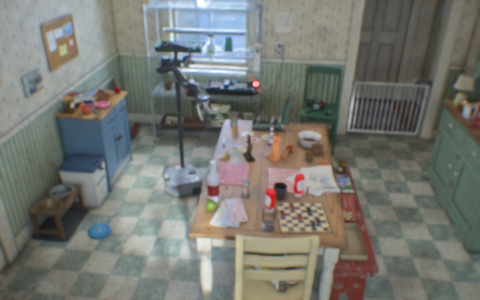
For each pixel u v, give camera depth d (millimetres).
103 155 3874
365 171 4468
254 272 2185
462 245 3442
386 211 3843
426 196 4065
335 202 2673
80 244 3399
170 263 3220
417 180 4321
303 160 3148
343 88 4965
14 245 3229
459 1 4392
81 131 3779
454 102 3846
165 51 4541
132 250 3344
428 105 4953
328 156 3208
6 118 3071
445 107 3976
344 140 5112
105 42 4721
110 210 3808
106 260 3241
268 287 2421
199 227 2436
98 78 4576
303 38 4760
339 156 4754
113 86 5004
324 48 4788
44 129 3568
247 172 2976
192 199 3975
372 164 4602
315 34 4725
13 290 2966
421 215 3795
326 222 2484
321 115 4643
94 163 3687
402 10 5704
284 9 4635
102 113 3743
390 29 5853
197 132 5263
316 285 3040
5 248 3121
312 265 2143
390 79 6164
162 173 4385
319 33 4716
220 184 2843
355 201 3202
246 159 3138
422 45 5918
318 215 2544
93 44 4422
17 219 3264
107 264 3203
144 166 4508
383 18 5795
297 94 5072
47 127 3614
